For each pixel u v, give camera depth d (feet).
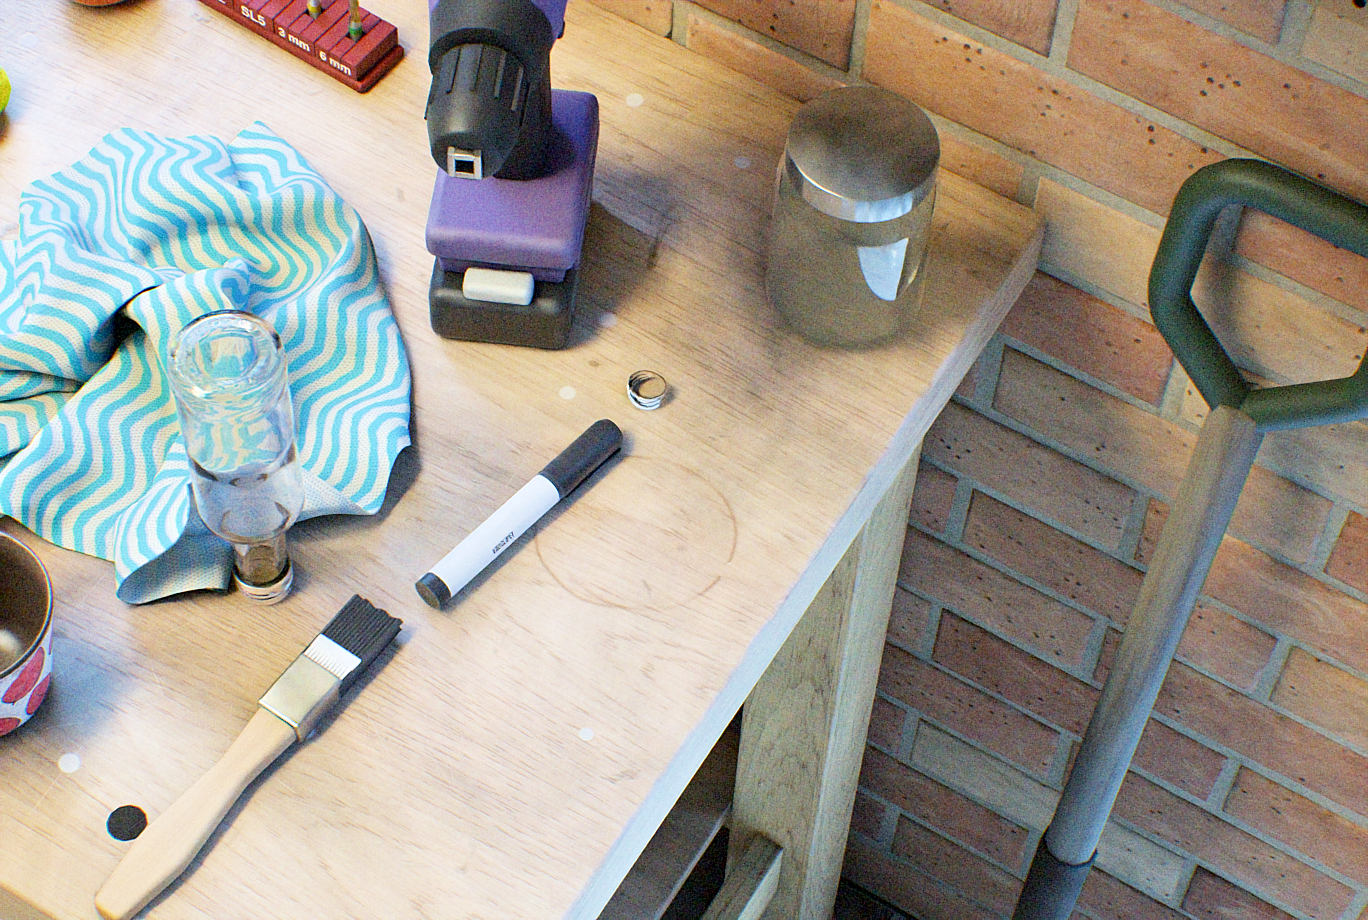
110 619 4.284
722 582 4.361
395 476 4.459
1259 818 5.903
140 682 4.220
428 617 4.305
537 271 4.522
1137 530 5.406
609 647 4.284
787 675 5.842
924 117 4.421
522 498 4.371
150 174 4.657
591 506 4.438
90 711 4.187
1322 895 6.000
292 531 4.390
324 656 4.203
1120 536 5.440
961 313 4.695
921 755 6.524
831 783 6.184
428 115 3.907
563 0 4.048
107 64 4.965
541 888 4.039
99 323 4.427
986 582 5.818
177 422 4.495
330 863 4.052
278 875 4.038
